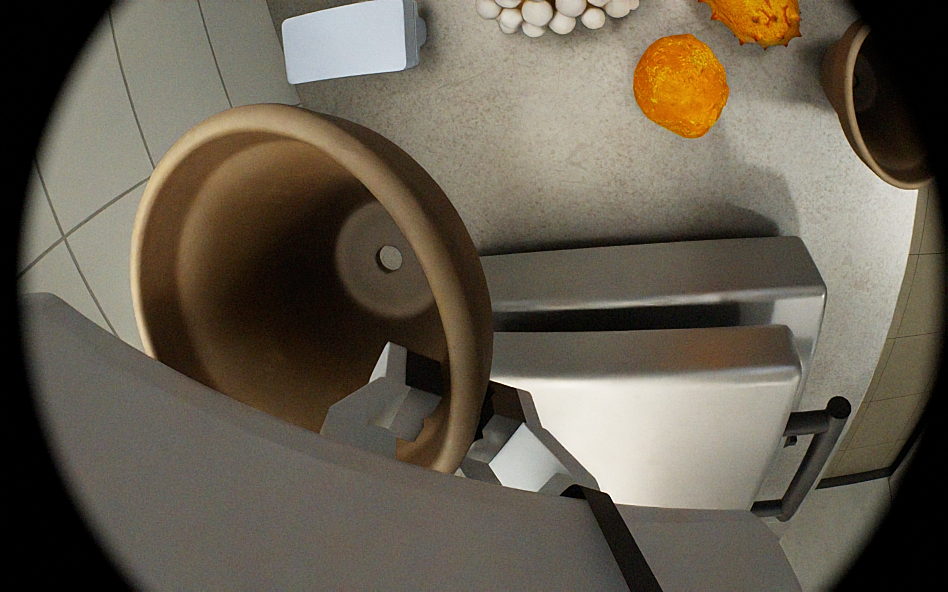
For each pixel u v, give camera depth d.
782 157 0.259
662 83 0.213
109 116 0.200
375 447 0.070
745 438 0.211
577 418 0.250
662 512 0.079
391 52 0.269
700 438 0.224
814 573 1.161
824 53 0.194
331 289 0.178
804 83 0.217
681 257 0.298
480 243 0.419
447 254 0.075
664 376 0.212
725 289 0.251
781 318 0.236
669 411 0.220
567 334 0.267
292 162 0.105
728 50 0.233
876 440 1.303
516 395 0.113
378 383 0.088
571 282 0.316
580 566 0.056
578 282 0.314
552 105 0.314
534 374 0.247
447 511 0.056
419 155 0.384
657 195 0.325
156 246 0.096
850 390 0.338
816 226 0.274
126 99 0.211
